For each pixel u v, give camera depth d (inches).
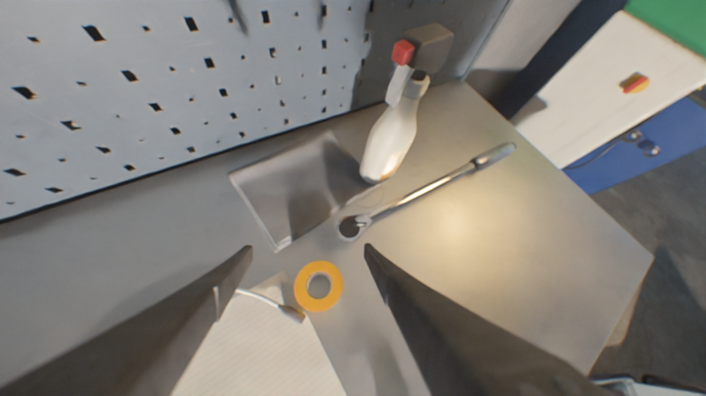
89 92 8.67
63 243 11.13
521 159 20.49
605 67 26.95
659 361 50.50
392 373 11.16
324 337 11.33
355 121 18.81
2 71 7.13
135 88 9.36
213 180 14.09
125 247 11.54
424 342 2.83
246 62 10.95
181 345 2.58
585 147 31.75
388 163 13.69
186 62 9.61
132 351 2.10
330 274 11.95
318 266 12.02
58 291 10.25
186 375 9.72
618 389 43.87
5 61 7.01
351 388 10.59
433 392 2.59
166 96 10.22
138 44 8.36
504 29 25.61
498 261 15.17
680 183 84.39
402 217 15.38
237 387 9.84
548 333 13.53
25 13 6.54
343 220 13.07
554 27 32.51
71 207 11.93
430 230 15.31
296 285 11.37
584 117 30.47
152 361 2.13
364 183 15.70
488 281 14.37
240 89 11.85
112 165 11.33
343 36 12.69
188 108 11.16
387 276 4.18
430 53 8.46
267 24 10.15
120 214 12.21
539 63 41.23
